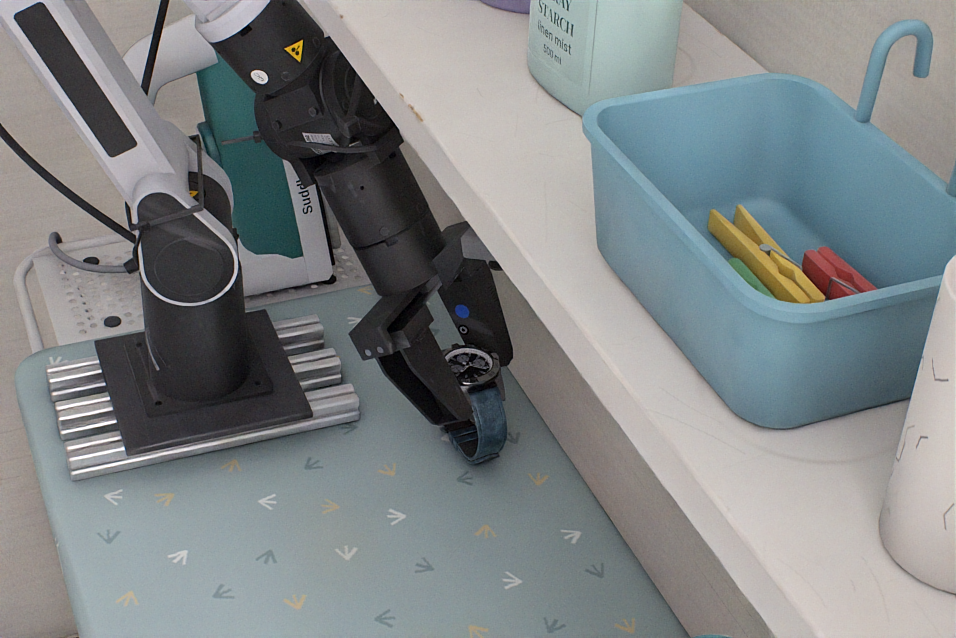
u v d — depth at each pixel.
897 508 0.479
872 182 0.597
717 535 0.513
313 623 0.922
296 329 1.131
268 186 1.185
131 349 1.087
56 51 0.887
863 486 0.518
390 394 1.105
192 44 1.126
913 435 0.464
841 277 0.604
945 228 0.561
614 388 0.569
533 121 0.722
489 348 1.051
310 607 0.932
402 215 0.966
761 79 0.630
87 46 0.891
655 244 0.564
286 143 0.961
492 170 0.683
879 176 0.592
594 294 0.606
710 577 0.954
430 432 1.072
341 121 0.927
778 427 0.537
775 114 0.638
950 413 0.445
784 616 0.480
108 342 1.100
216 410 1.042
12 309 1.473
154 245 0.952
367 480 1.028
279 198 1.193
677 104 0.618
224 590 0.941
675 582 1.004
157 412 1.031
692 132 0.628
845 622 0.467
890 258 0.592
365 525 0.993
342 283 1.257
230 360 1.037
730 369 0.532
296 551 0.971
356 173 0.953
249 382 1.062
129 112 0.920
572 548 0.983
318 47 0.925
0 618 1.685
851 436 0.540
